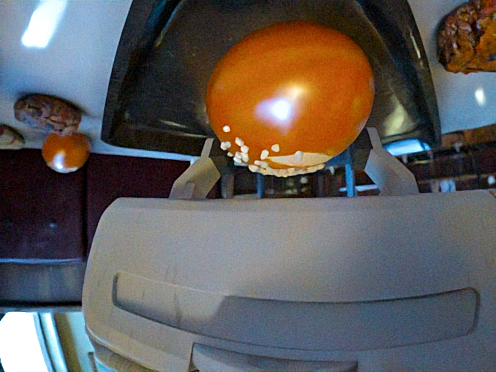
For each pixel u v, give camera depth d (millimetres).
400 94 175
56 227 516
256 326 60
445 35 81
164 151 279
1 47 74
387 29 88
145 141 259
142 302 72
